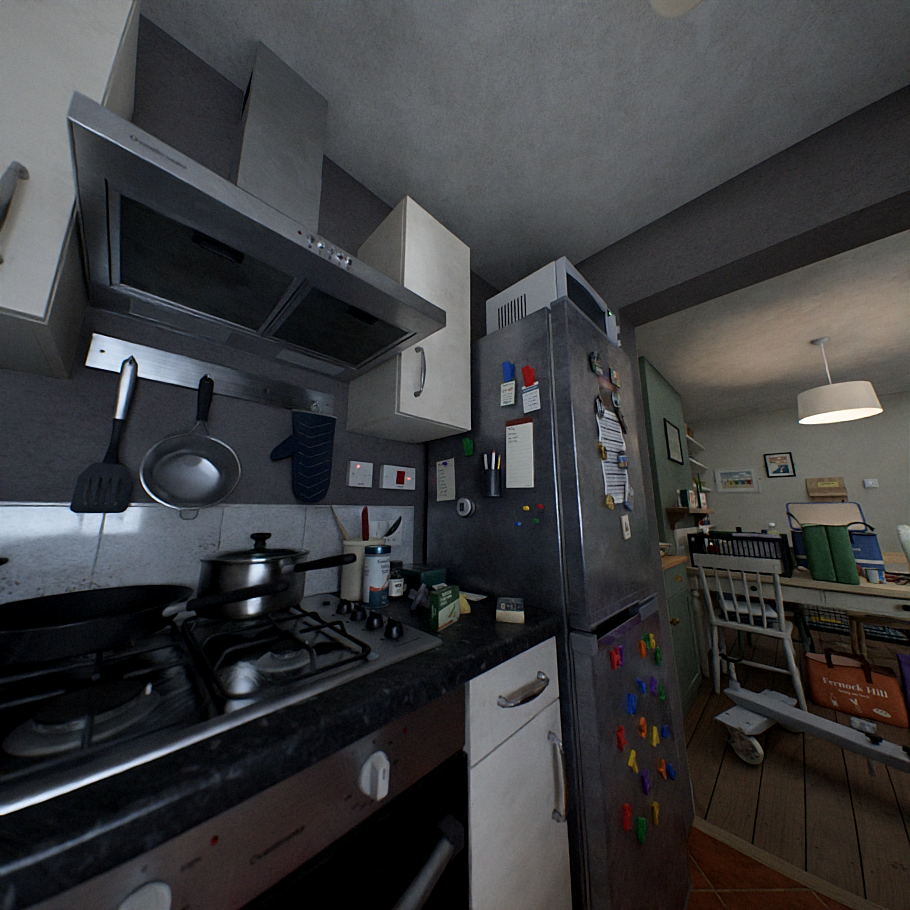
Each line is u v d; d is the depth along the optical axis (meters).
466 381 1.114
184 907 0.303
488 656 0.594
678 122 1.103
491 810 0.578
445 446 1.215
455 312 1.121
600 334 1.107
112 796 0.288
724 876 1.075
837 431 3.786
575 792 0.751
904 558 2.487
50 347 0.550
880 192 1.010
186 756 0.335
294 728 0.376
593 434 0.950
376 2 0.843
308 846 0.379
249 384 0.904
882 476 3.525
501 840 0.585
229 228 0.520
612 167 1.243
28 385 0.648
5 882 0.225
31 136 0.481
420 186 1.310
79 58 0.529
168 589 0.678
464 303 1.164
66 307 0.566
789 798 1.375
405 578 1.004
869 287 1.905
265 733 0.368
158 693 0.444
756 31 0.893
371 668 0.506
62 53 0.515
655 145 1.171
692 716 1.917
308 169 0.961
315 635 0.644
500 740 0.616
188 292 0.681
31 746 0.337
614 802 0.737
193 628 0.639
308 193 0.948
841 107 1.060
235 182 0.834
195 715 0.380
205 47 0.924
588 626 0.774
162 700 0.428
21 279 0.459
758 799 1.369
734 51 0.933
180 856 0.306
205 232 0.531
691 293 1.423
